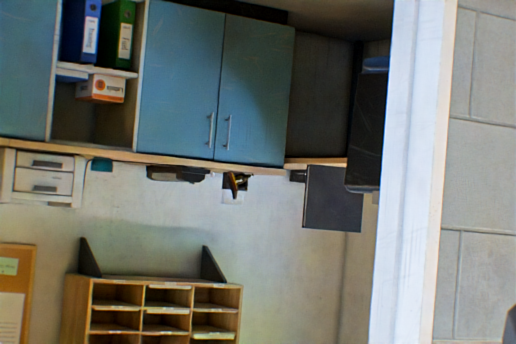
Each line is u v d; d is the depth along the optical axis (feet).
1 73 14.223
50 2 14.586
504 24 6.469
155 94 15.449
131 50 15.465
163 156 15.472
